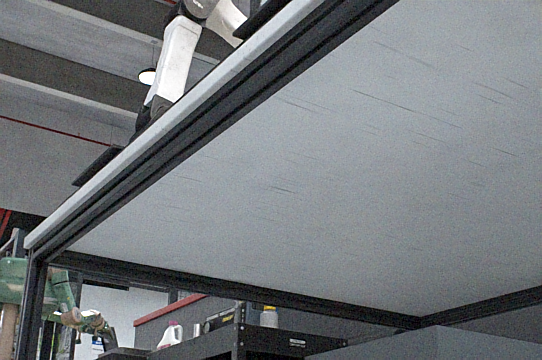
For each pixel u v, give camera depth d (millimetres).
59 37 9970
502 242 1505
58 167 11534
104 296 11281
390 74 932
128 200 1240
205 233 1487
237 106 958
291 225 1436
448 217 1382
